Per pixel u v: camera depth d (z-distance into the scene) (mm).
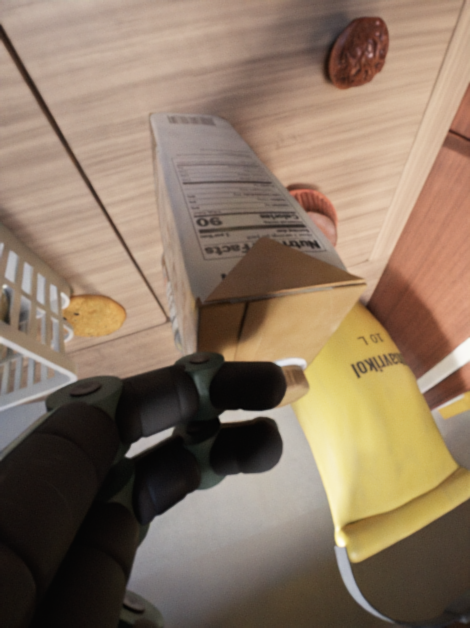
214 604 406
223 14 157
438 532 542
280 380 57
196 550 437
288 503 507
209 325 78
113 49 156
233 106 198
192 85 181
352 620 430
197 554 435
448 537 538
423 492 330
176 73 174
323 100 212
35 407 449
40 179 199
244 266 81
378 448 316
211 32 162
